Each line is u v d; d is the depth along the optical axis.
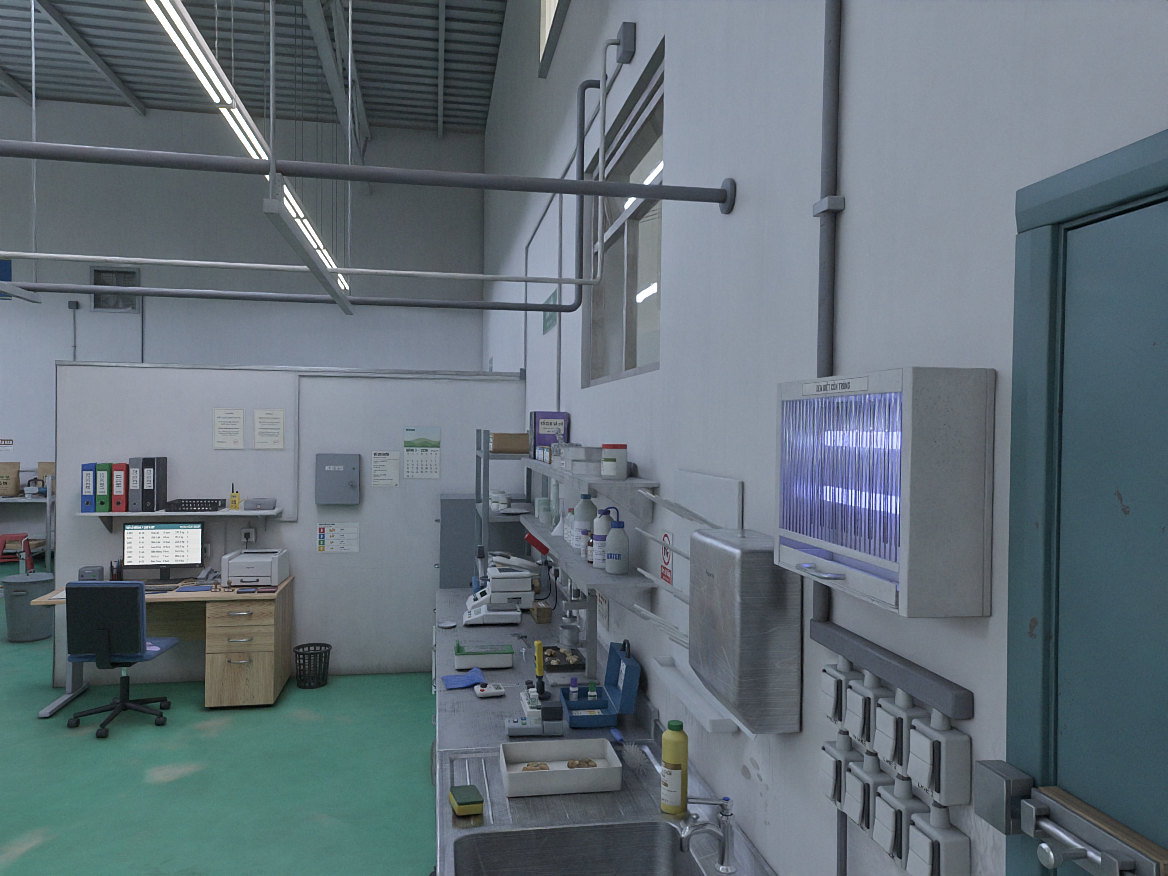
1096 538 0.866
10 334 11.186
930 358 1.160
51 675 6.118
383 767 4.515
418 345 12.049
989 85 1.048
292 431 6.073
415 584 6.235
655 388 2.596
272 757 4.641
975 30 1.077
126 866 3.516
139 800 4.118
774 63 1.710
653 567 2.597
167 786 4.273
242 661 5.352
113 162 1.731
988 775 0.945
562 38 4.626
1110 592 0.848
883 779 1.235
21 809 4.029
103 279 11.347
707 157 2.123
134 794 4.183
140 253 11.427
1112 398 0.848
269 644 5.416
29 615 7.020
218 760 4.598
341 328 11.870
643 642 2.712
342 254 11.857
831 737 1.435
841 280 1.415
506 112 8.339
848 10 1.408
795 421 1.335
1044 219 0.925
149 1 3.507
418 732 5.028
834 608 1.427
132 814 3.973
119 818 3.934
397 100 10.977
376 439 6.171
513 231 7.465
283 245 11.725
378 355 11.960
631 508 2.591
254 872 3.467
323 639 6.133
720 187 2.023
